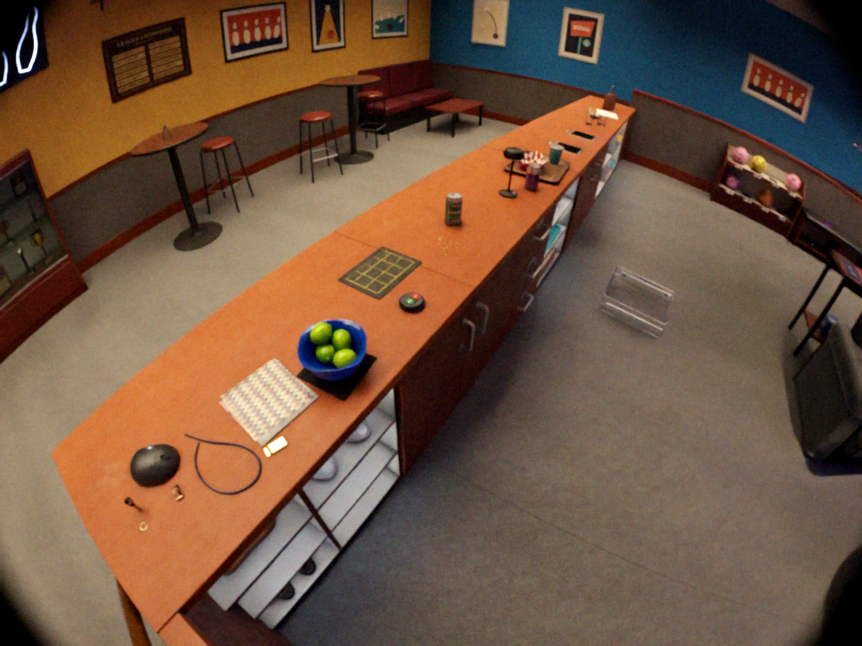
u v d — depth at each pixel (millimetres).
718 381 1871
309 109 4777
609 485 1471
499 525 1364
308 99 4672
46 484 1496
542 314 2229
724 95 4022
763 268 2825
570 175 1992
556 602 1135
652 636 987
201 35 2949
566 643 1018
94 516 618
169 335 2455
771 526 1218
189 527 653
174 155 2788
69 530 1349
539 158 2048
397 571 1229
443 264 1320
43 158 2151
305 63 4307
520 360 1972
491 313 1550
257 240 3341
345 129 5539
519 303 1962
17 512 1292
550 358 1986
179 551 611
